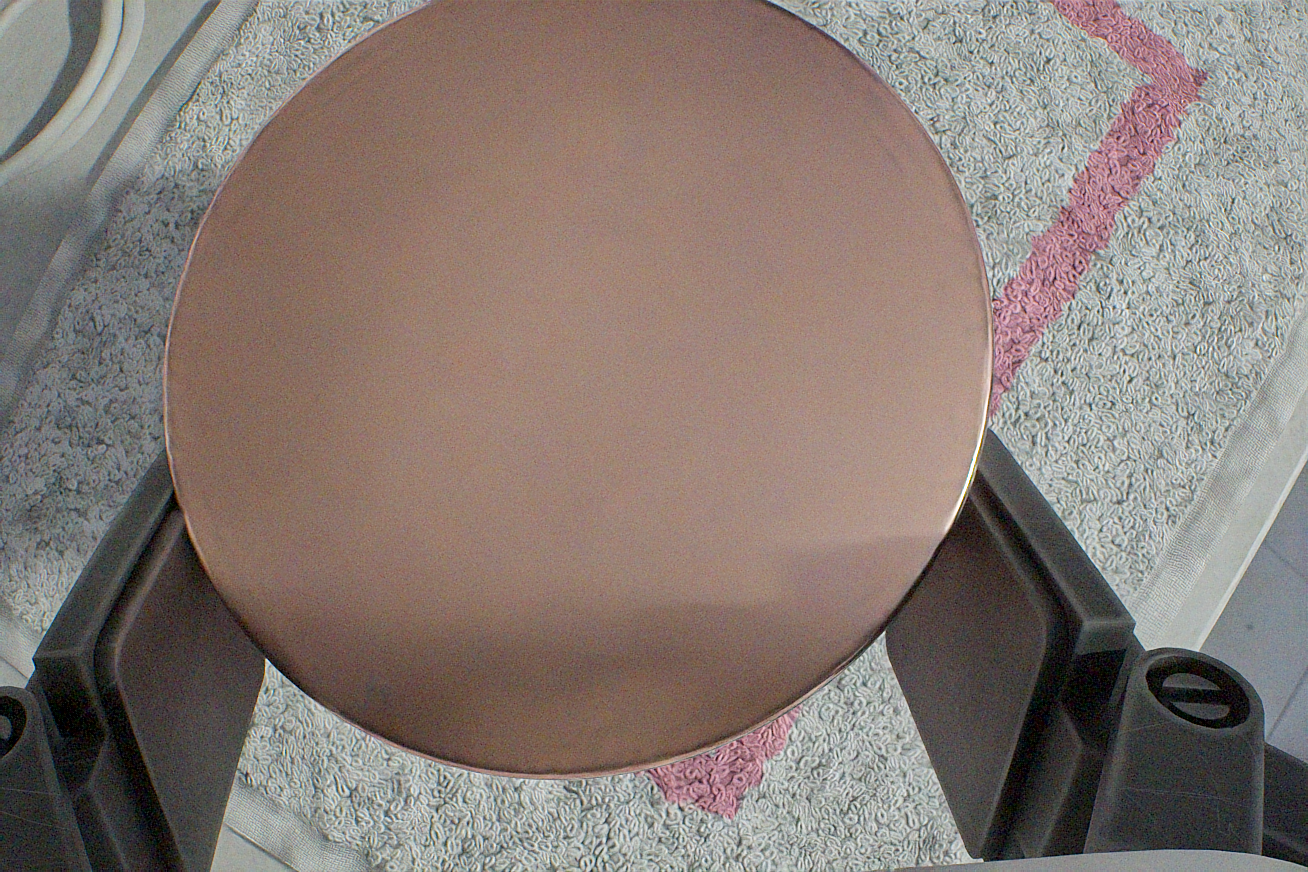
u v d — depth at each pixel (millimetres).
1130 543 195
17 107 146
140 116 150
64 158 152
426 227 82
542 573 89
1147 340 188
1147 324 187
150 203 155
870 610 94
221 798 94
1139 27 174
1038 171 178
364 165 79
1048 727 90
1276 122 181
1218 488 195
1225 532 197
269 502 84
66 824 55
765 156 84
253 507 84
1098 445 190
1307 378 193
